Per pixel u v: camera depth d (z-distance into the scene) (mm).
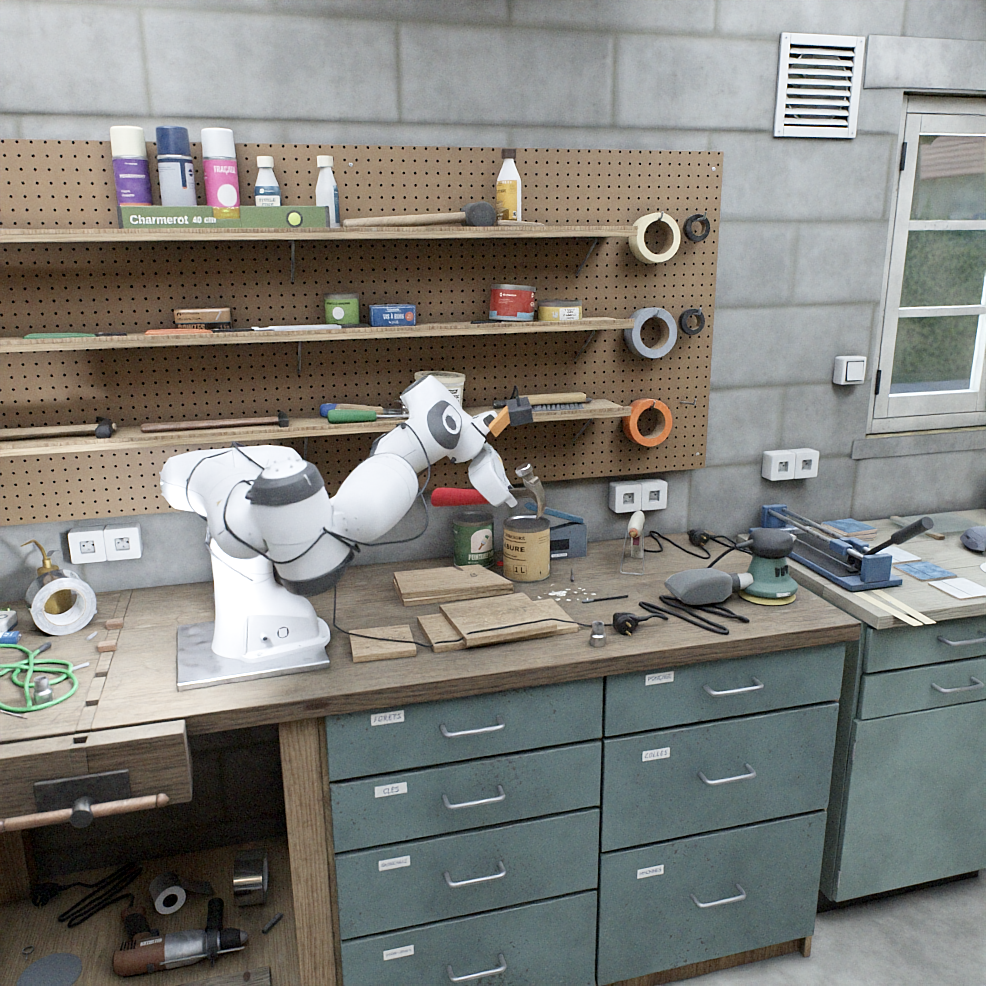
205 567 2089
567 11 1973
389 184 1929
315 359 1987
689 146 2129
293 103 1877
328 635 1735
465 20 1925
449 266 2011
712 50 2083
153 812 2219
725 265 2237
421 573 2037
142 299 1860
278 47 1841
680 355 2222
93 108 1783
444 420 1643
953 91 2275
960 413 2596
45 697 1527
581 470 2234
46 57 1739
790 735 1882
